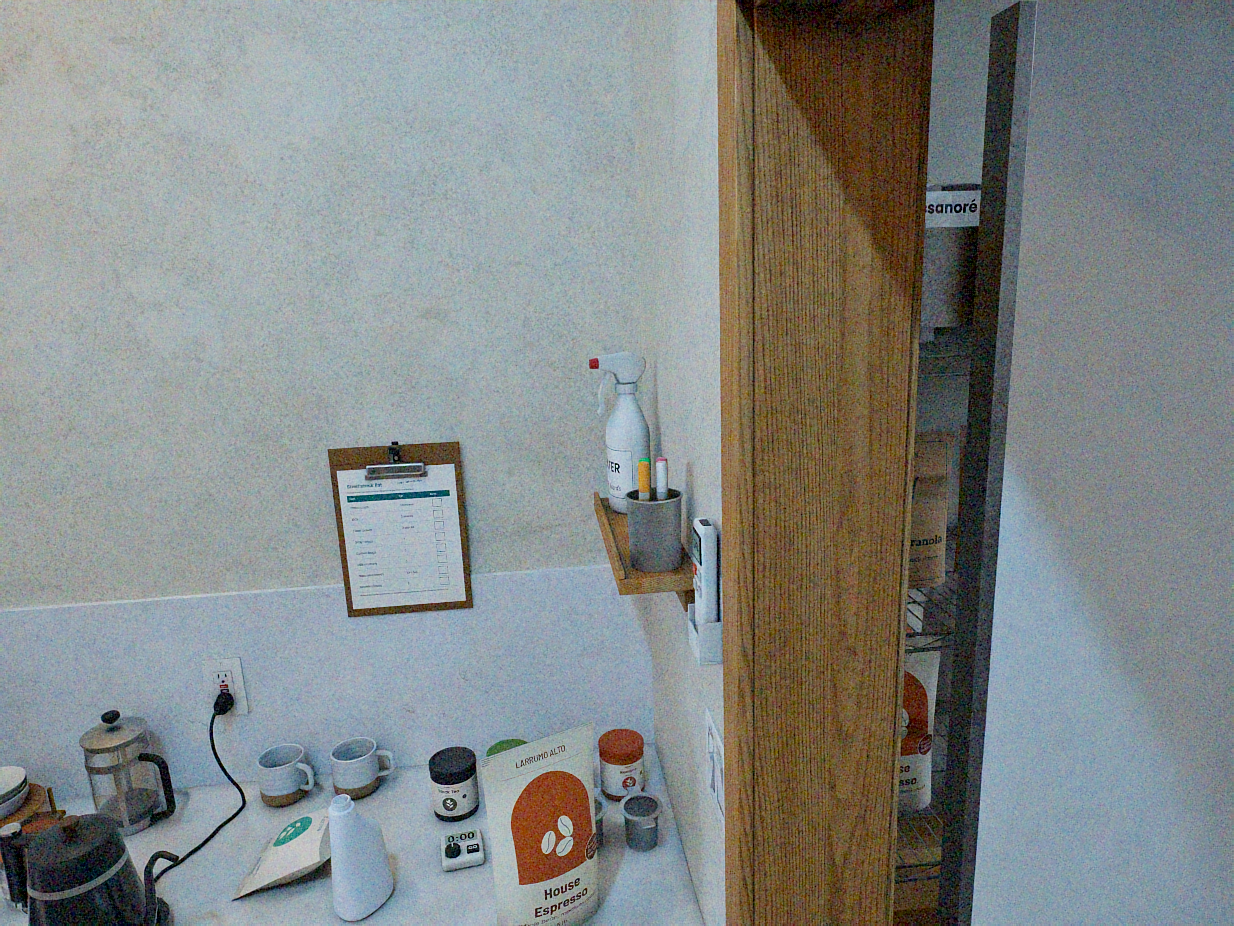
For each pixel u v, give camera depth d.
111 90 1.282
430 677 1.548
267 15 1.282
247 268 1.362
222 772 1.544
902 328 0.722
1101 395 0.733
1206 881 0.872
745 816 0.824
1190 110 0.684
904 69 0.673
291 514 1.462
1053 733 0.808
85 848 1.081
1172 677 0.809
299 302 1.383
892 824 0.846
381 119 1.334
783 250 0.696
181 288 1.357
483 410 1.458
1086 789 0.828
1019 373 0.720
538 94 1.351
